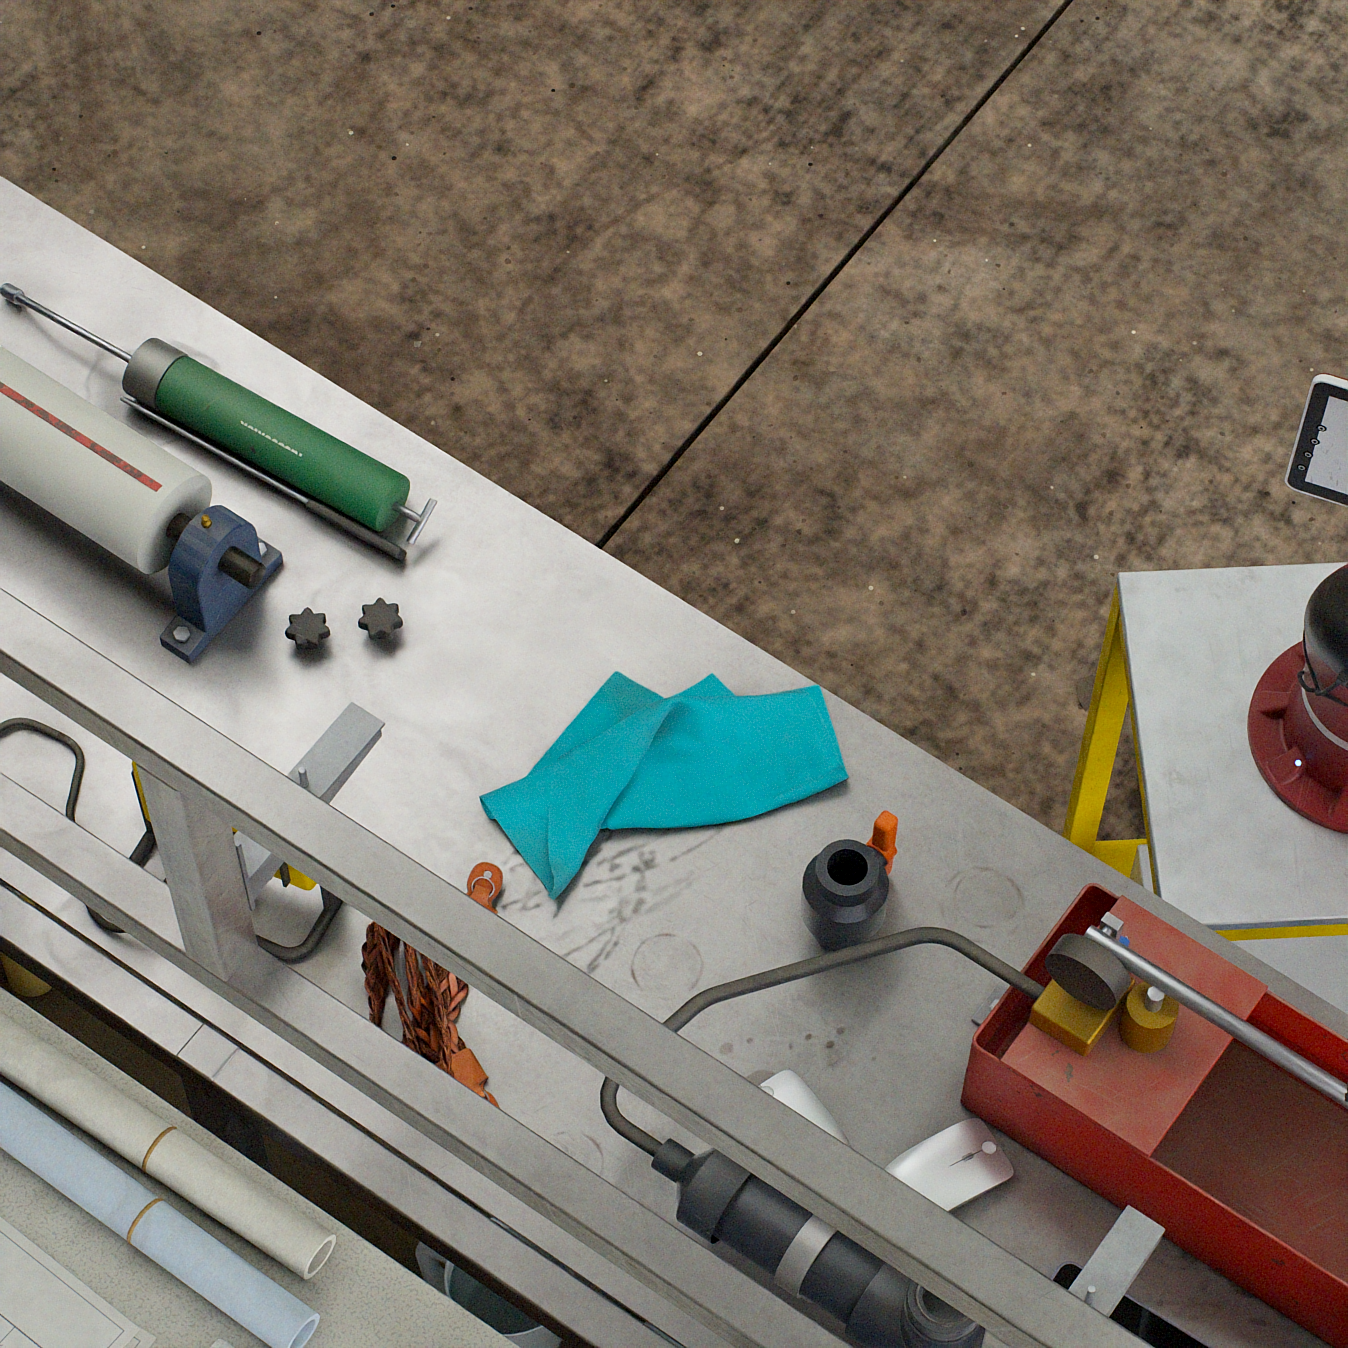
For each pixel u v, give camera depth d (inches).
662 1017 122.75
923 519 172.91
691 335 177.44
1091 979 113.96
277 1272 117.27
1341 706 127.29
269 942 123.12
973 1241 93.56
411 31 185.67
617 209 180.84
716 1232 115.89
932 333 177.94
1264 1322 118.35
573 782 126.01
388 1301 116.93
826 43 186.15
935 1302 112.13
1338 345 178.37
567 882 124.53
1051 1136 118.76
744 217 180.86
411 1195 119.73
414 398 175.22
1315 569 136.94
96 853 113.64
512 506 132.04
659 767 126.99
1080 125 184.20
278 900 124.34
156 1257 116.24
